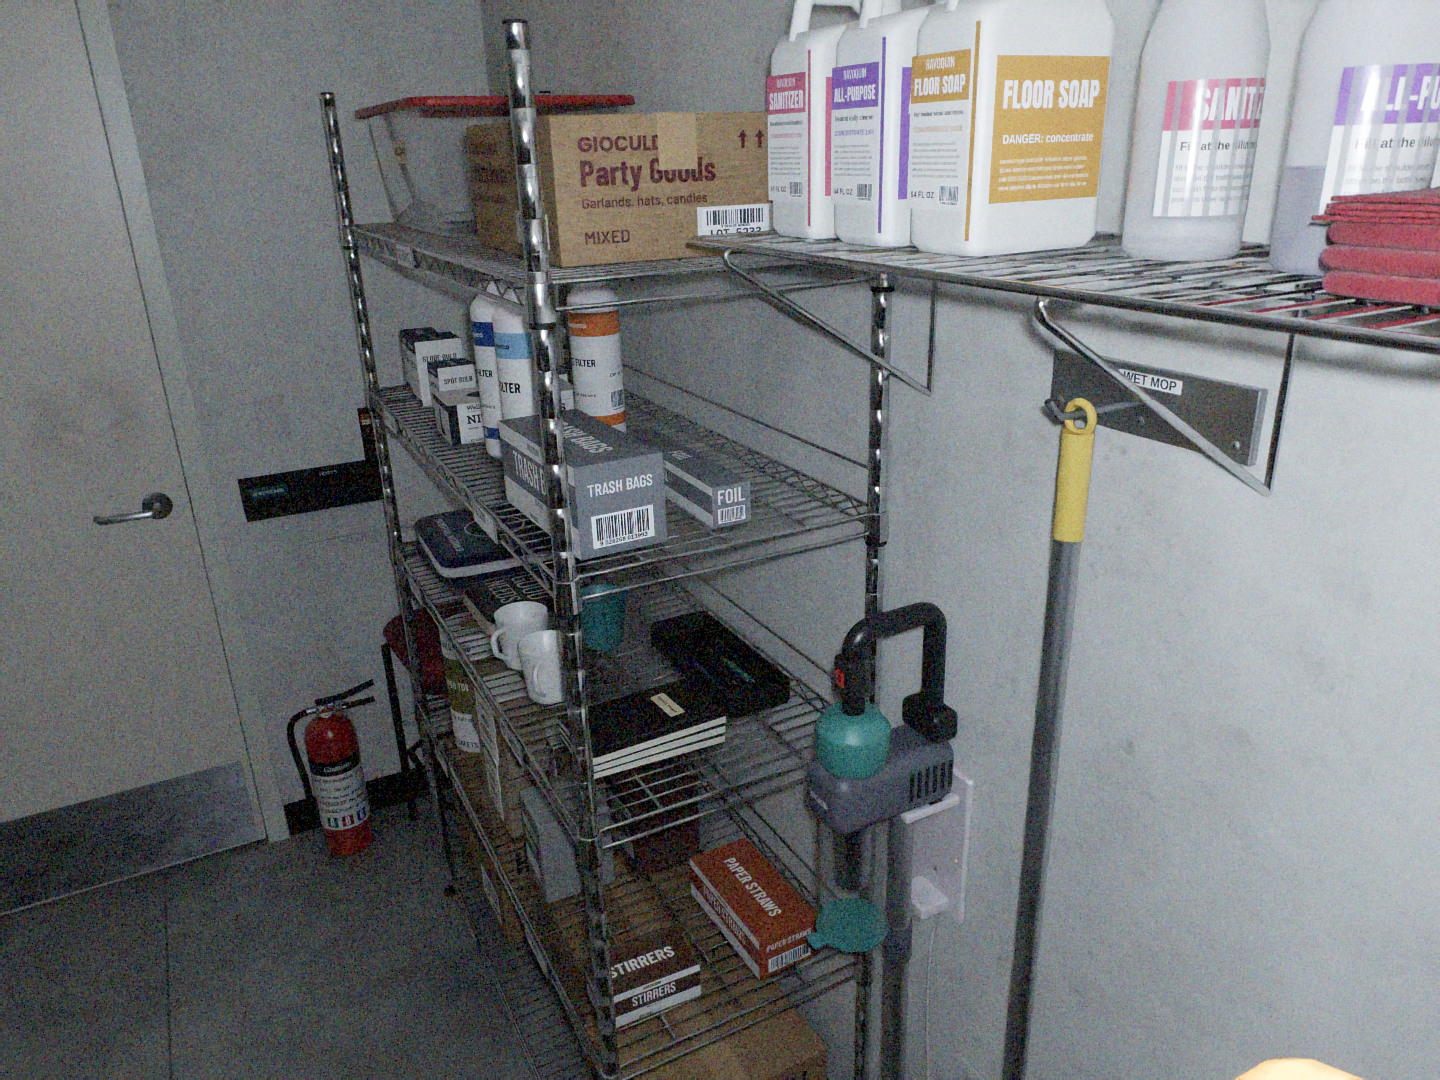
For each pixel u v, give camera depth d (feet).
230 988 7.722
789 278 4.807
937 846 4.564
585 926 6.454
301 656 8.984
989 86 2.402
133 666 8.371
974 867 4.408
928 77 2.535
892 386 4.261
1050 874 3.970
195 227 7.620
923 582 4.335
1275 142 2.624
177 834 8.962
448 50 8.044
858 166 2.853
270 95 7.583
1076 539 3.065
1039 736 3.340
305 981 7.765
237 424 8.168
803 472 4.992
